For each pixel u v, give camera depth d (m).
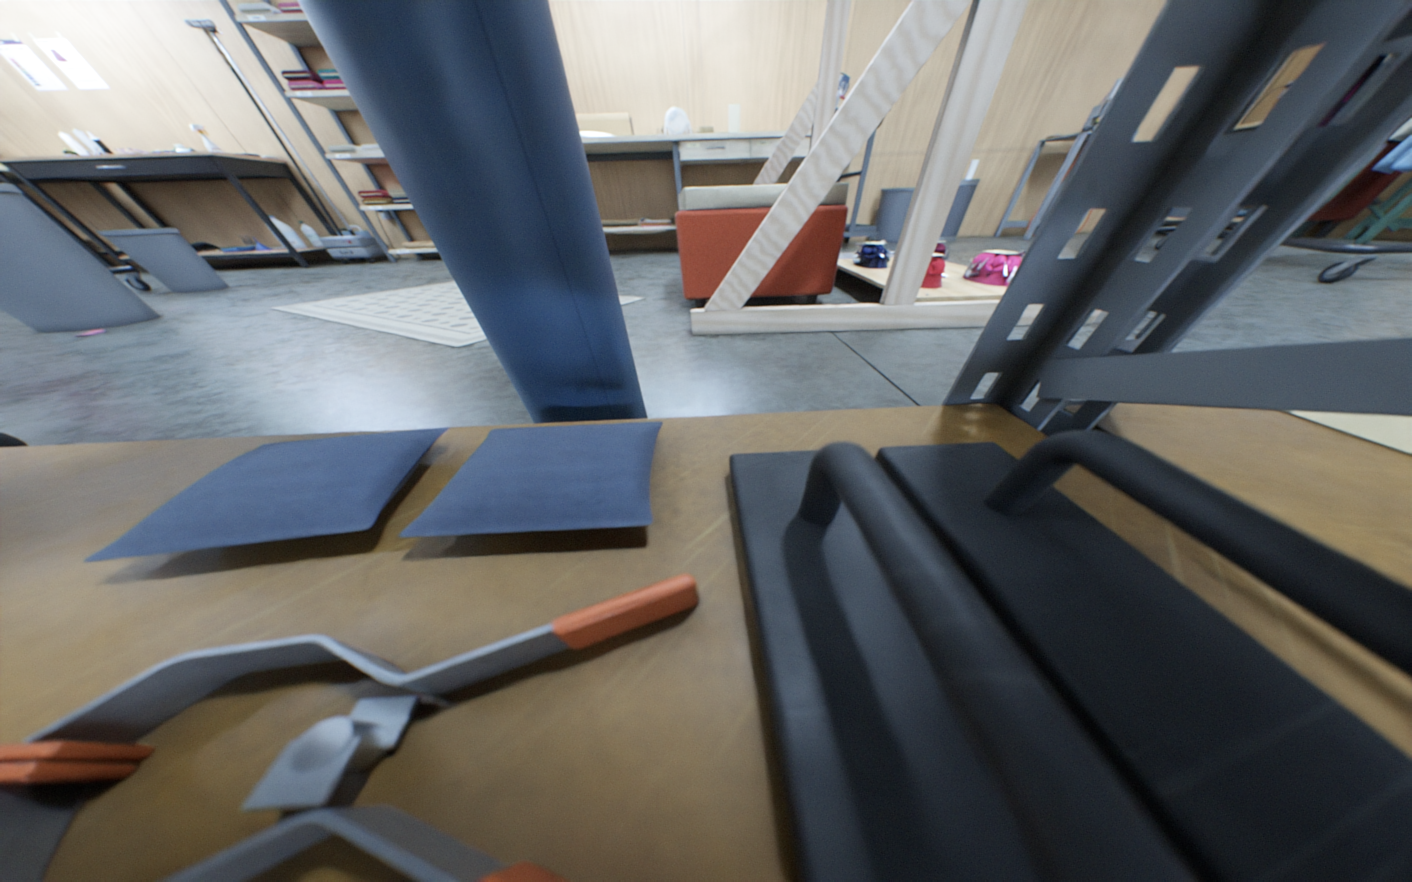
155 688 0.102
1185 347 0.959
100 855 0.084
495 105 0.205
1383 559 0.140
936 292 1.173
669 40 2.766
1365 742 0.083
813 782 0.080
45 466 0.224
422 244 3.402
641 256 3.270
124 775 0.095
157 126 2.984
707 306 1.110
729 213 1.207
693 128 3.144
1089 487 0.180
